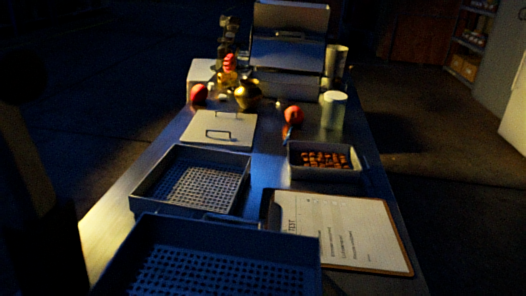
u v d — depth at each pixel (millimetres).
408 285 623
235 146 1034
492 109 3411
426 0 4647
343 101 1166
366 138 1159
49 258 274
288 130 1174
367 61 4993
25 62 232
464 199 2042
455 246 1680
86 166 2086
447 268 1550
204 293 370
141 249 420
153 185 826
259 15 1416
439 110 3368
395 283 625
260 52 1451
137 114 2812
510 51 3208
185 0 10531
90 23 6190
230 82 1596
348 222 762
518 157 2578
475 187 2167
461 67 4344
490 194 2108
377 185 908
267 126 1191
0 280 1339
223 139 1055
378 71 4533
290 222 749
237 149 1031
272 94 1436
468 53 4883
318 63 1424
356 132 1196
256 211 780
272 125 1201
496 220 1884
